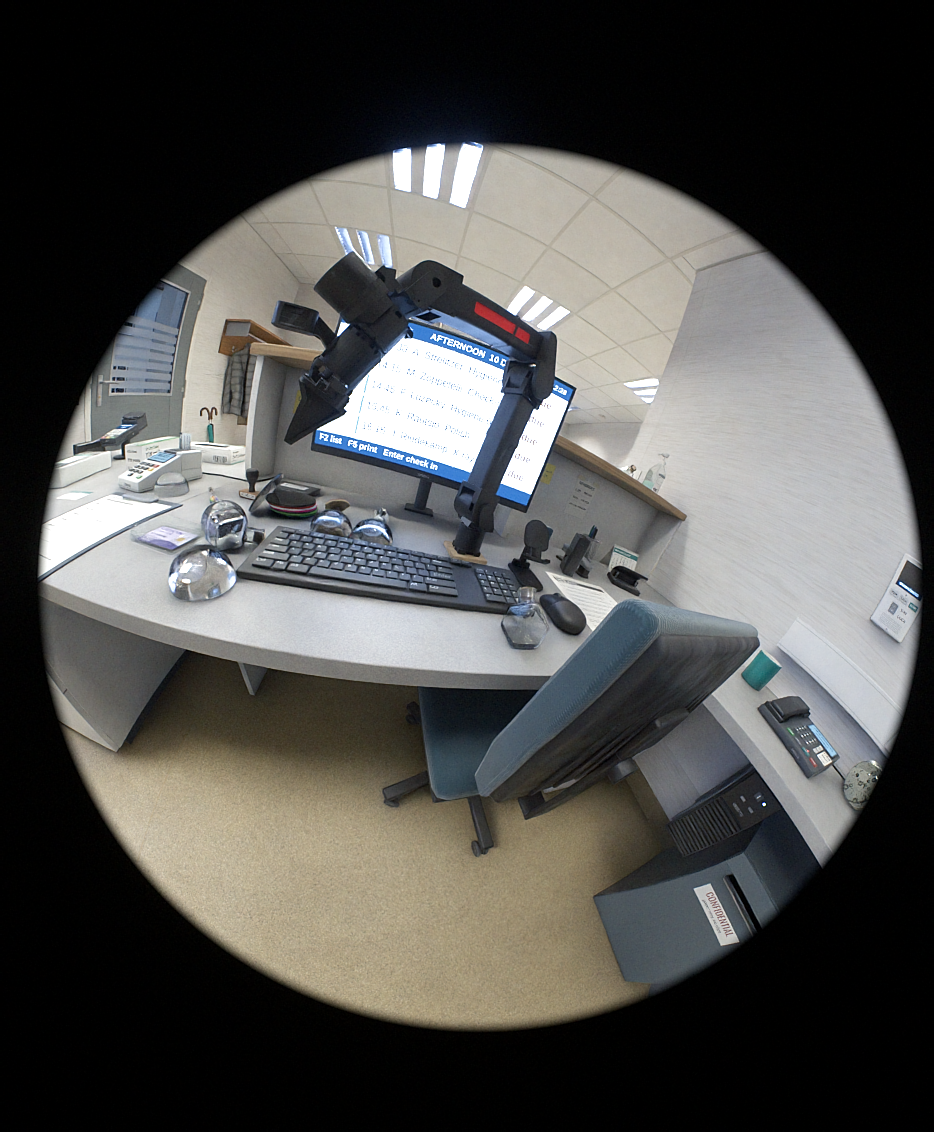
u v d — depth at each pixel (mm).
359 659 227
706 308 690
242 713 645
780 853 209
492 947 332
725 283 537
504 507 833
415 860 506
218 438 1771
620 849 636
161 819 262
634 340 1677
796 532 507
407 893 421
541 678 302
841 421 307
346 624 259
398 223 903
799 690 437
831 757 220
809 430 423
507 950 328
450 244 1128
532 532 538
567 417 5169
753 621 624
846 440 307
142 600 151
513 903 452
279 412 557
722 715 359
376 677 239
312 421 234
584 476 887
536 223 782
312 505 439
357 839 503
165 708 492
